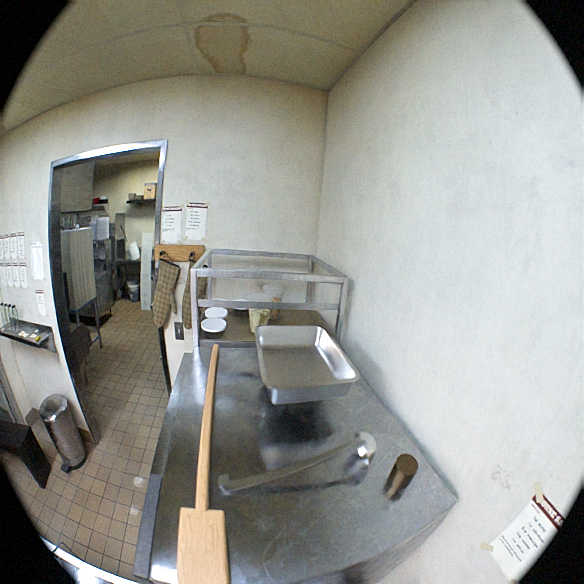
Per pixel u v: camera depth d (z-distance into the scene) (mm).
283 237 1474
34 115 606
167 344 1428
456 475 371
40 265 963
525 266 275
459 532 292
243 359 841
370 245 886
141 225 5219
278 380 637
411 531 279
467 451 361
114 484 1154
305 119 1323
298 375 670
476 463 325
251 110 1228
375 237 850
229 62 985
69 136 850
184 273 1362
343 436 547
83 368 1975
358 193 977
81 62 502
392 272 744
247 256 1444
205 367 750
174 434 460
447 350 487
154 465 379
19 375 959
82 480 980
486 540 210
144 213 5173
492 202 349
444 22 333
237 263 1438
